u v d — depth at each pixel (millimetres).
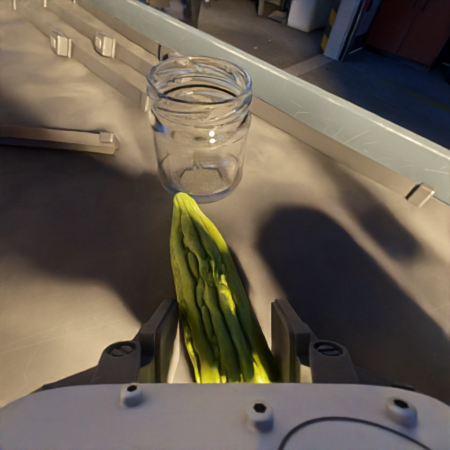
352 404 50
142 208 196
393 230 199
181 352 139
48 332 141
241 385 57
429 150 209
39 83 297
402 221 205
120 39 388
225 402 50
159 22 367
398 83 2355
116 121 262
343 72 2423
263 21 3170
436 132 1895
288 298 161
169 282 162
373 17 2609
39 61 329
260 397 52
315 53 2661
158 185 212
